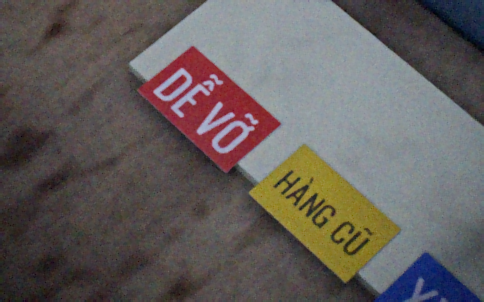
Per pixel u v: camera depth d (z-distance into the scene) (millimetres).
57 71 558
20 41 566
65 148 539
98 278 510
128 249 516
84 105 550
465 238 512
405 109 542
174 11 574
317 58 554
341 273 504
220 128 536
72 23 571
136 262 513
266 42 559
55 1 577
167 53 556
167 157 537
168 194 528
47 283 509
